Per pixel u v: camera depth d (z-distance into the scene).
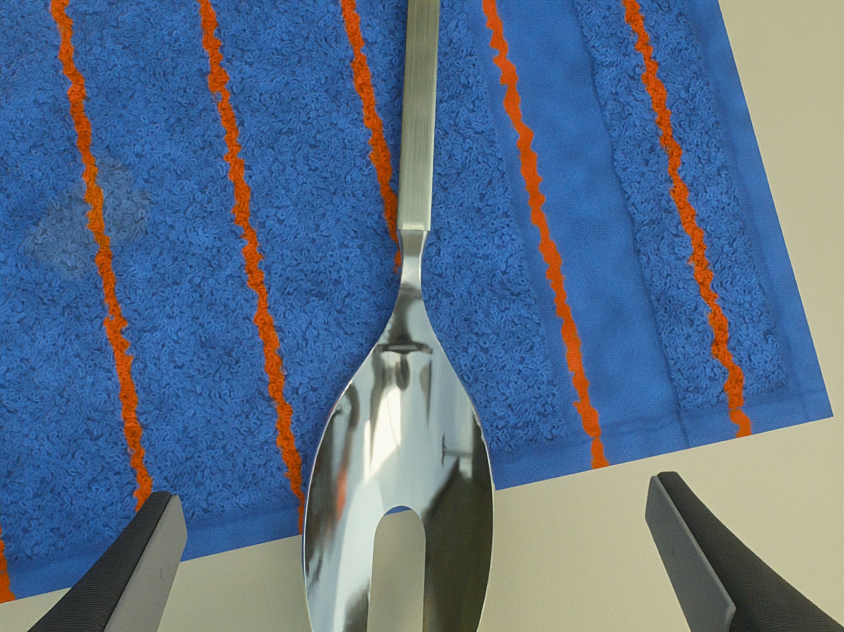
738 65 0.212
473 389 0.198
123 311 0.199
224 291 0.200
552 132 0.205
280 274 0.200
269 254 0.201
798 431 0.201
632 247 0.202
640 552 0.197
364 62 0.207
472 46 0.208
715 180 0.204
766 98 0.212
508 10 0.209
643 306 0.200
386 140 0.205
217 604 0.195
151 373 0.197
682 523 0.104
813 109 0.211
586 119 0.206
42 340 0.198
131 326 0.198
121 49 0.207
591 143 0.205
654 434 0.197
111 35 0.207
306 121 0.205
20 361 0.197
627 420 0.197
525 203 0.203
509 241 0.202
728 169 0.205
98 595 0.091
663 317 0.200
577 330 0.200
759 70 0.212
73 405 0.196
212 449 0.195
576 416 0.197
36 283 0.199
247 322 0.199
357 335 0.199
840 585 0.197
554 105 0.206
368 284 0.200
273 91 0.206
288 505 0.194
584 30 0.209
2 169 0.203
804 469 0.200
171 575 0.108
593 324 0.200
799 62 0.213
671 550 0.107
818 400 0.198
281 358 0.198
